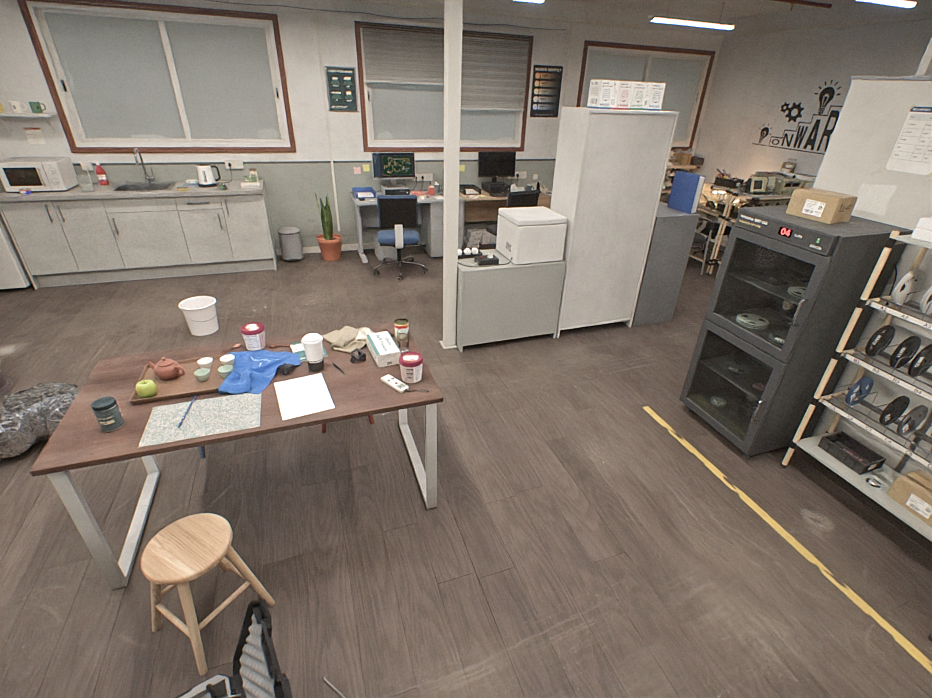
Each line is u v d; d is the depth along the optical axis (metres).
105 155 4.809
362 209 5.777
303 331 4.129
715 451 2.960
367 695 1.712
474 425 3.089
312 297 4.771
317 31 4.924
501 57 5.623
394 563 2.184
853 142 2.588
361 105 5.380
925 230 2.068
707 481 2.727
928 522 2.239
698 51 6.493
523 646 1.883
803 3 4.628
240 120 5.088
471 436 2.991
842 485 2.743
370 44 5.104
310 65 5.051
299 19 4.835
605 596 2.083
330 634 1.894
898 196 2.428
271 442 2.868
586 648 1.886
